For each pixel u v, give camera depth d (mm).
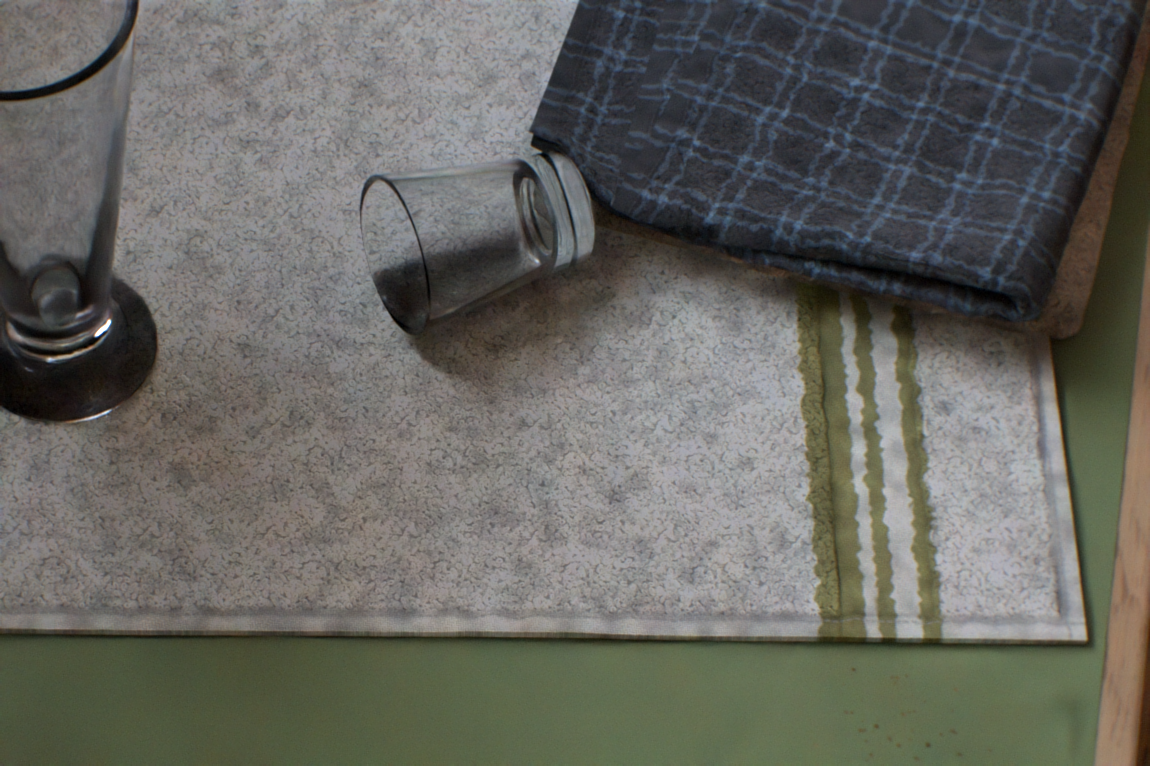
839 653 1075
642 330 1139
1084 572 1093
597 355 1133
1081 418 1127
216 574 1083
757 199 1129
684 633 1074
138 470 1105
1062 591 1085
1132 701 1068
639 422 1119
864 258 1111
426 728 1058
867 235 1112
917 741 1058
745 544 1093
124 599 1078
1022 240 1109
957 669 1073
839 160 1141
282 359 1130
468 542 1092
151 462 1107
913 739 1058
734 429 1118
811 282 1147
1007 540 1095
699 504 1101
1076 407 1129
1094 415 1128
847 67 1164
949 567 1089
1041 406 1125
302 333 1136
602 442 1114
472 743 1055
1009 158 1141
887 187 1134
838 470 1109
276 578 1083
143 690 1064
